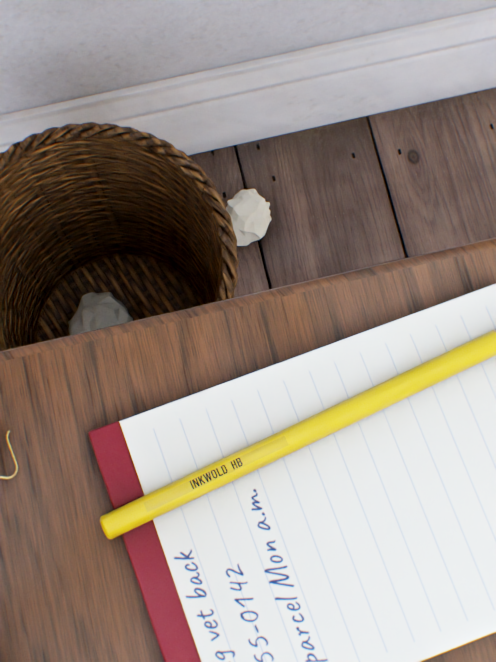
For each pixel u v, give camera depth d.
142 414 0.366
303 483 0.361
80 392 0.375
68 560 0.362
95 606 0.358
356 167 1.252
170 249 1.166
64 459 0.370
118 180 1.042
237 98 1.152
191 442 0.364
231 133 1.227
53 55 1.020
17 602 0.358
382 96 1.228
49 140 0.957
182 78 1.115
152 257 1.212
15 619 0.357
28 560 0.362
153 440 0.364
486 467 0.362
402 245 1.237
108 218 1.128
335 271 1.223
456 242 1.231
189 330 0.380
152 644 0.355
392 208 1.248
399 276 0.385
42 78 1.055
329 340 0.380
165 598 0.351
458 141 1.260
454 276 0.385
